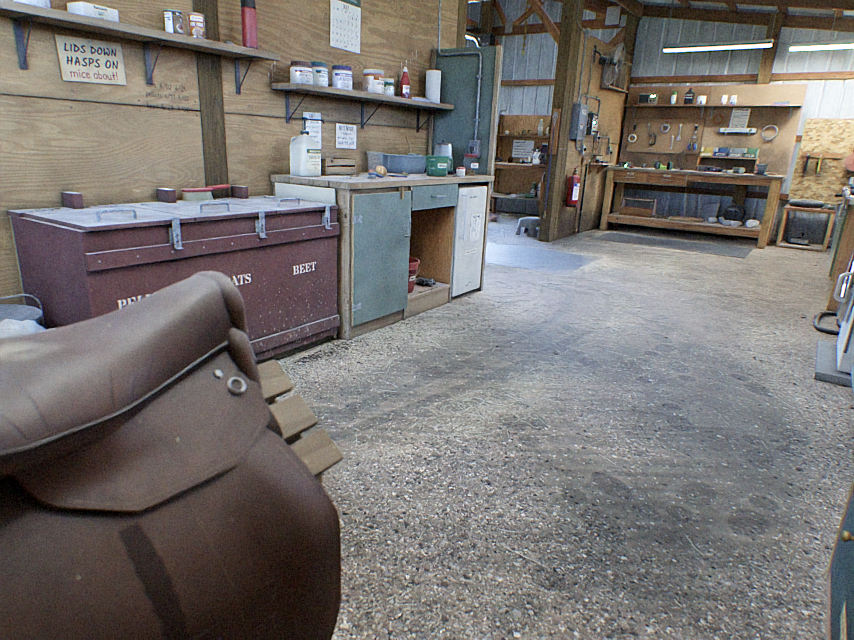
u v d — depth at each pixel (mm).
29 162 2381
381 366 3016
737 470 2175
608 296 4679
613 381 2959
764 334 3861
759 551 1736
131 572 512
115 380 561
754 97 7673
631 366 3178
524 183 9724
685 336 3743
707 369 3184
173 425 601
